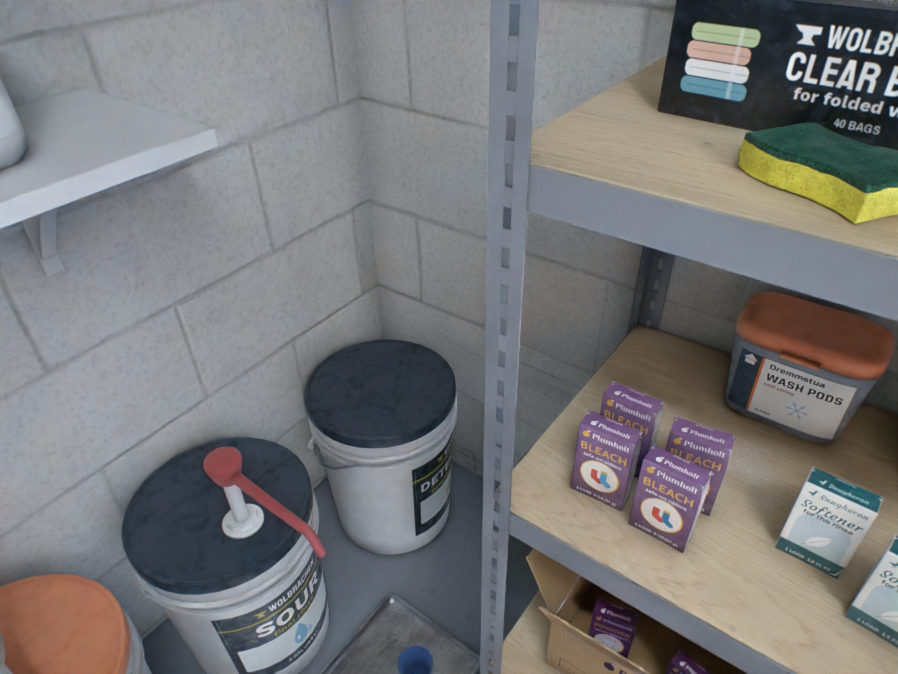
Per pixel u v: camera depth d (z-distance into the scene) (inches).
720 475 27.99
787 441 33.26
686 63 21.72
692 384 36.86
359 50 44.71
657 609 27.07
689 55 21.54
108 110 28.69
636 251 39.53
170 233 38.47
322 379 49.50
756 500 30.34
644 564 27.77
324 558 53.60
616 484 29.12
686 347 39.55
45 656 32.82
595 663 37.72
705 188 18.04
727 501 30.32
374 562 53.22
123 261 36.69
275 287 46.91
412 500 49.69
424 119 44.32
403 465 46.21
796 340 30.42
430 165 46.09
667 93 22.61
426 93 43.10
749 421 34.45
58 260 33.50
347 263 52.42
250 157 41.18
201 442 46.39
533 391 51.56
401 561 53.25
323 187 47.28
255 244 44.01
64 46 30.48
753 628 25.43
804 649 24.74
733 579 27.13
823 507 25.71
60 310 34.75
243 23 37.52
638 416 29.44
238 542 38.01
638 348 39.56
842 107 19.46
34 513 37.72
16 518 36.92
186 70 35.73
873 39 18.19
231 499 37.16
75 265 34.55
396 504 49.36
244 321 45.65
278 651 42.89
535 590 50.97
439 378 49.34
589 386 36.89
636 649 41.85
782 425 33.28
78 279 34.95
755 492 30.71
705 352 39.13
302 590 41.79
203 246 40.68
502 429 27.10
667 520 27.67
